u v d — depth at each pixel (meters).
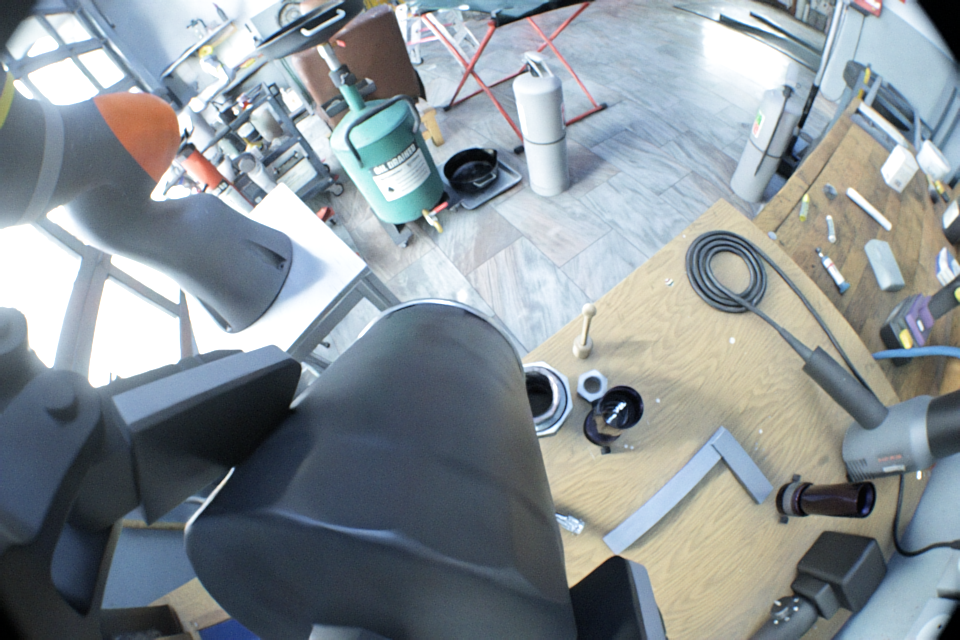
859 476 0.197
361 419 0.052
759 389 0.301
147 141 0.251
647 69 1.953
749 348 0.321
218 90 0.966
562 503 0.316
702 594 0.235
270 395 0.054
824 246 0.375
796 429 0.269
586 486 0.317
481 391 0.075
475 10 1.124
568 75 2.070
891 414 0.162
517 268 1.490
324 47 0.828
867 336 0.302
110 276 0.764
